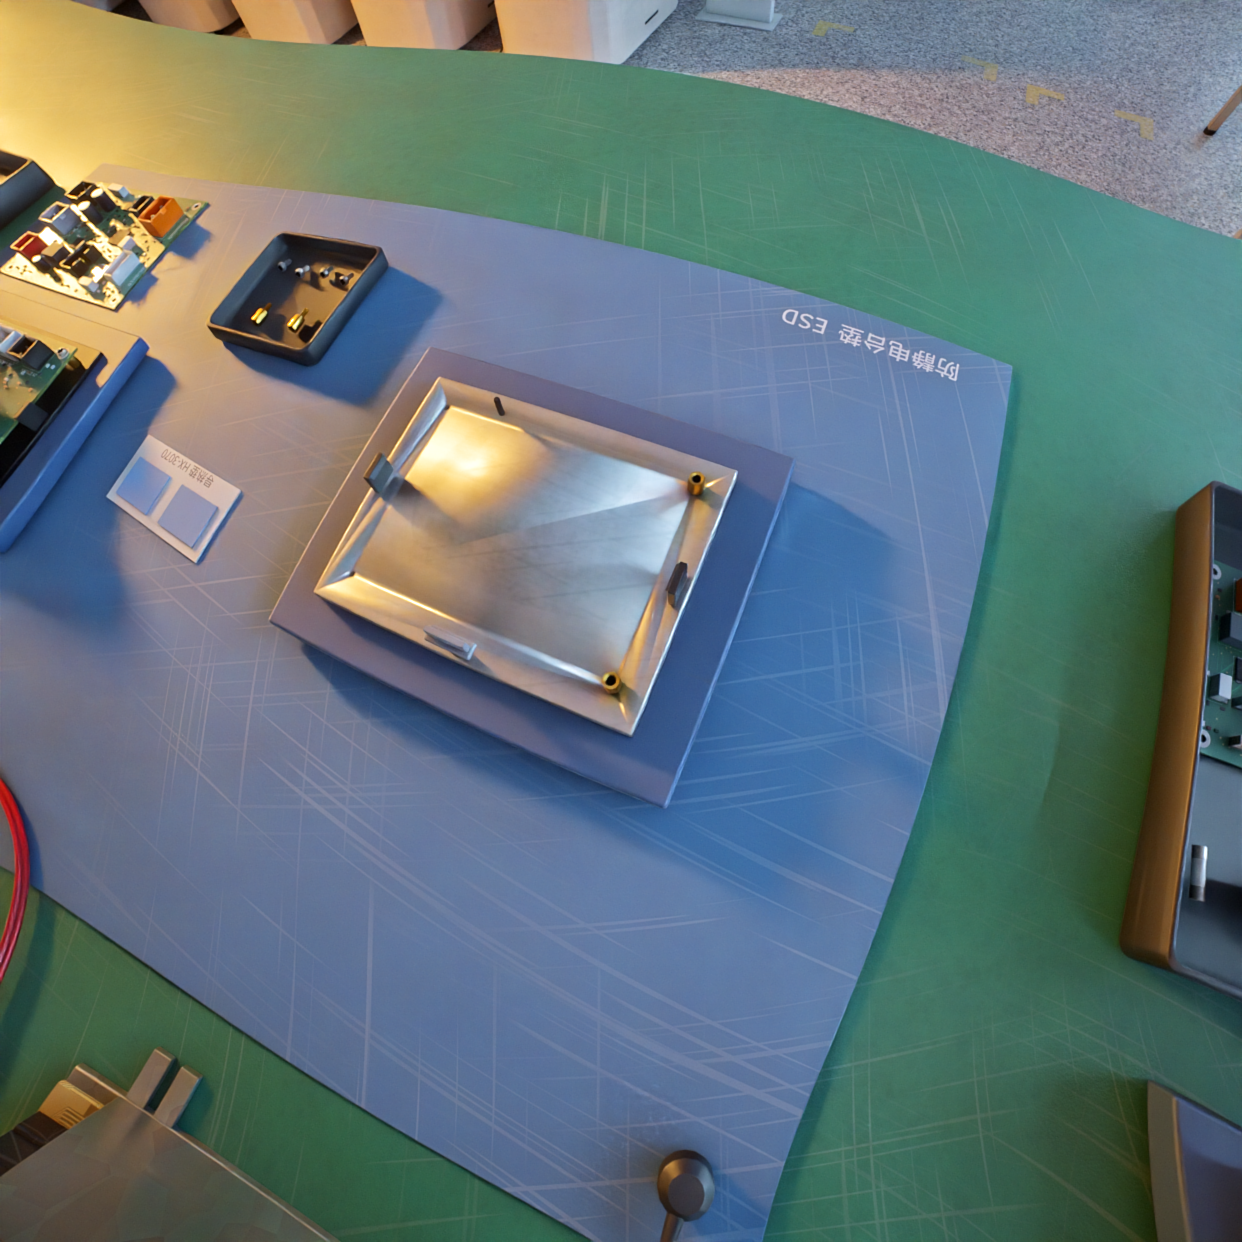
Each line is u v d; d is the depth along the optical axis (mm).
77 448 301
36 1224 158
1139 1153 178
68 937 214
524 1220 177
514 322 318
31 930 215
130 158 420
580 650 233
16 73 476
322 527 264
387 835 229
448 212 355
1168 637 245
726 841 226
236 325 328
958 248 334
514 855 226
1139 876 205
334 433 298
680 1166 174
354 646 244
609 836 228
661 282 324
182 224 374
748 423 291
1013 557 264
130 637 262
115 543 282
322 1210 179
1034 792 227
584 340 312
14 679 255
